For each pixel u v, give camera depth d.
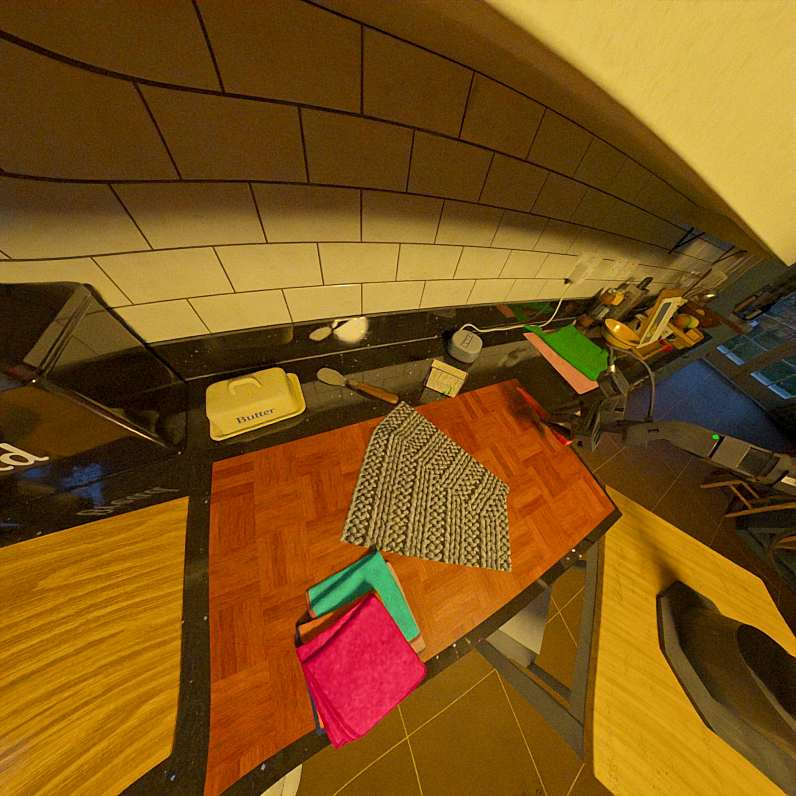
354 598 0.261
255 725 0.184
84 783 0.154
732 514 1.345
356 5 0.149
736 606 0.344
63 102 0.149
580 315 0.895
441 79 0.223
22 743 0.160
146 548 0.253
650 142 0.080
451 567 0.308
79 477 0.263
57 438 0.207
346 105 0.218
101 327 0.238
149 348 0.337
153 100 0.164
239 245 0.291
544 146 0.321
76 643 0.191
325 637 0.225
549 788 0.606
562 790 0.607
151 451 0.295
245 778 0.165
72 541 0.237
